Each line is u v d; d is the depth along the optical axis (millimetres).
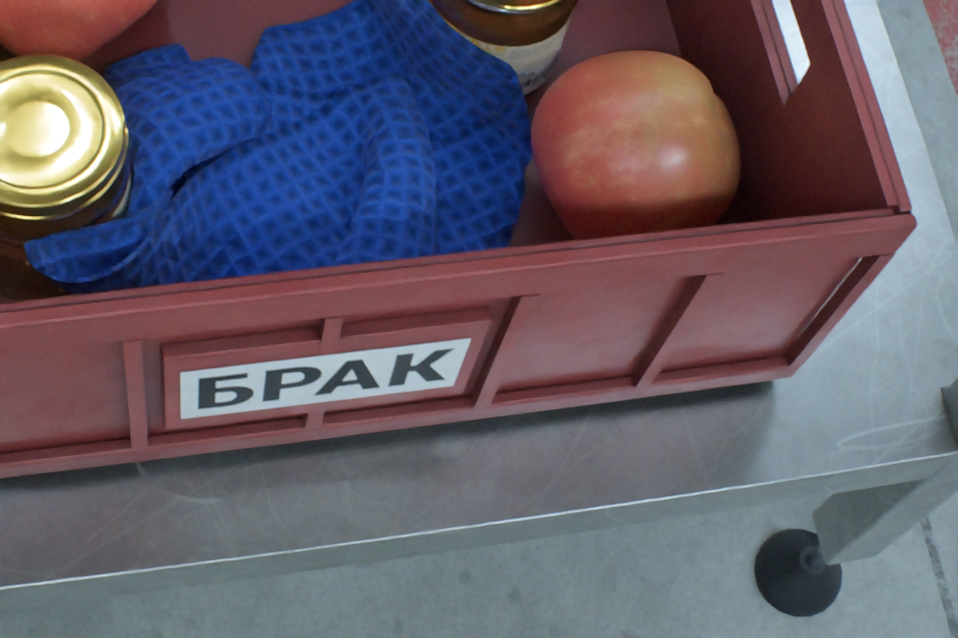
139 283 627
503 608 922
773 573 939
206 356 572
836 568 944
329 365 599
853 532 839
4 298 673
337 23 745
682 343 665
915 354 737
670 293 615
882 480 737
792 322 668
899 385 730
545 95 684
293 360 589
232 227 672
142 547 651
